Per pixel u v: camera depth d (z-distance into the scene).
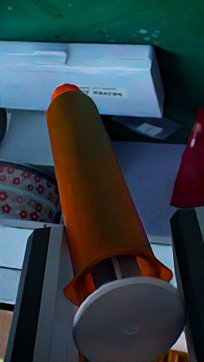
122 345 0.101
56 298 0.103
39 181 0.804
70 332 0.114
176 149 0.890
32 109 0.790
